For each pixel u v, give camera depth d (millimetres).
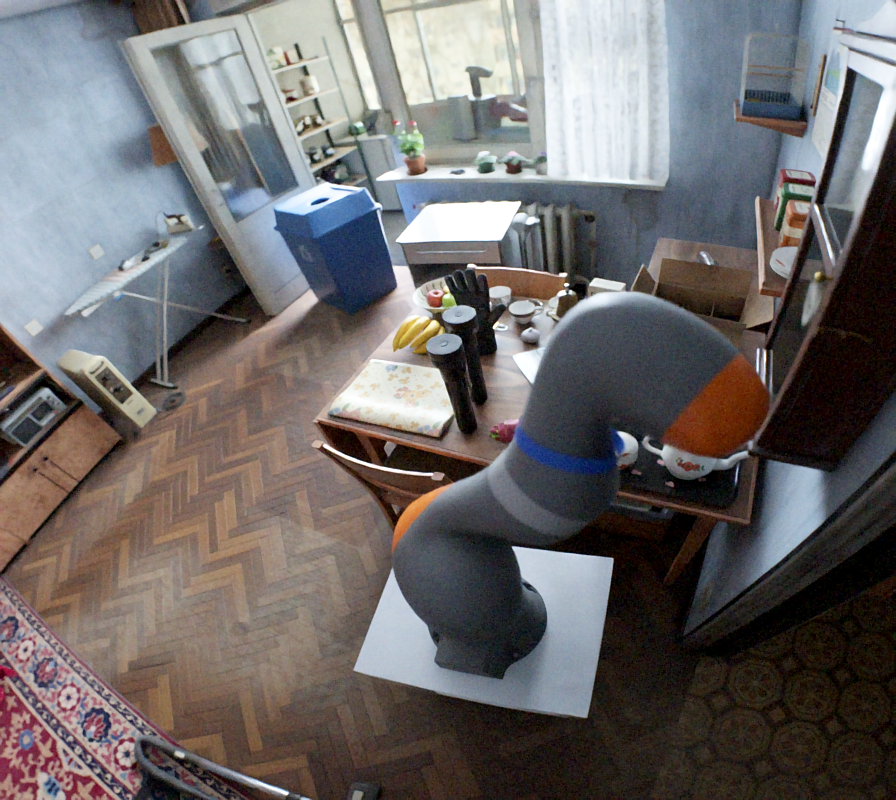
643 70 1612
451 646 773
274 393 2716
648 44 1450
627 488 1113
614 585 1641
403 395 1457
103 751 1353
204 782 1270
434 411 1385
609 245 2586
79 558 2062
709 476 1090
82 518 2254
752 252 1711
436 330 1584
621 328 403
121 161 2403
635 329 397
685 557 1362
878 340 459
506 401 1378
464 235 1922
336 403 1455
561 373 443
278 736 1394
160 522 2162
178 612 1796
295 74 3269
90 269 2490
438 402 1413
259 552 1969
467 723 1370
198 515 2162
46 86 1817
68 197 2205
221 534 2063
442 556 599
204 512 2170
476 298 1368
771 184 1892
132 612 1814
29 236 2088
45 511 2217
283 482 2232
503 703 807
